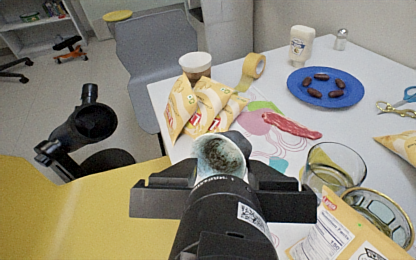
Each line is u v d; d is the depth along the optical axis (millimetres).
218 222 115
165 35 1220
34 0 2558
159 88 721
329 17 934
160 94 695
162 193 185
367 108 571
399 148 434
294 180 197
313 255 279
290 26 1188
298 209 183
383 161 447
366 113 557
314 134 505
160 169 755
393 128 512
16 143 1515
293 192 185
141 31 1158
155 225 628
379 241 238
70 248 597
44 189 653
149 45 1206
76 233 627
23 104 1880
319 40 901
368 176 424
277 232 360
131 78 1193
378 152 464
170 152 511
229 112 545
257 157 480
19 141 1528
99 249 594
